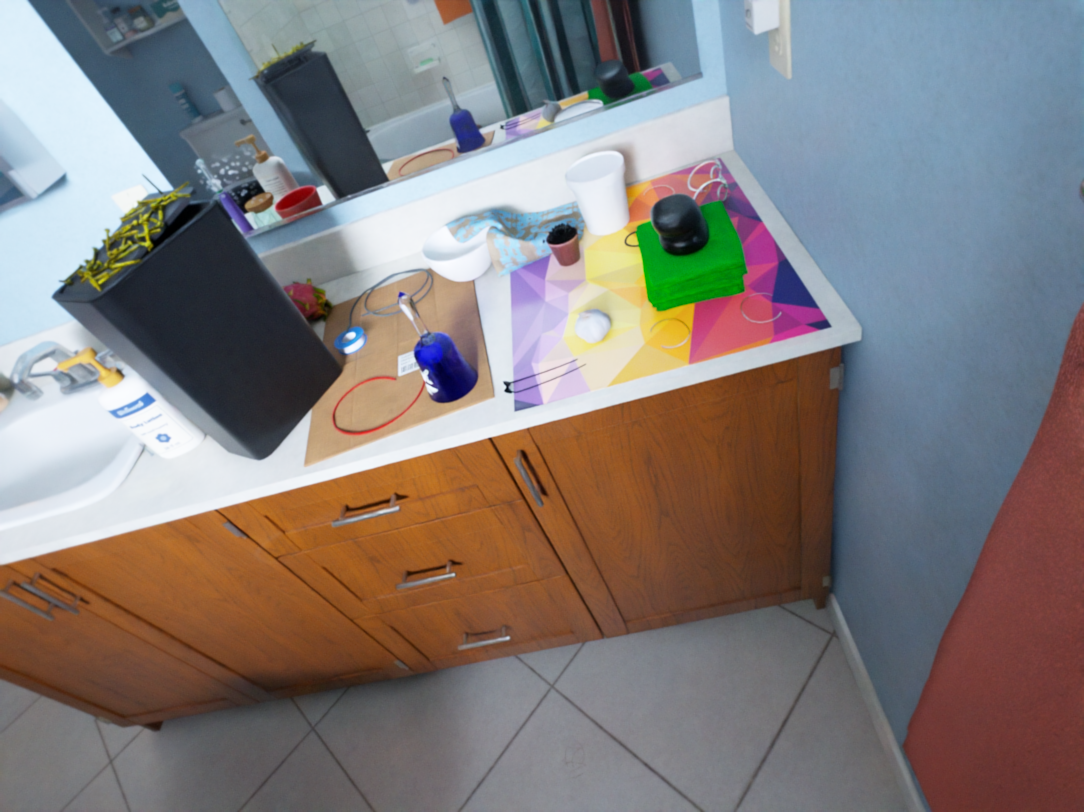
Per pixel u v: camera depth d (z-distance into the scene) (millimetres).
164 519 914
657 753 1247
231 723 1602
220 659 1325
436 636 1300
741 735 1222
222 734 1588
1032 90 355
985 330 471
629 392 779
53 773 1665
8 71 967
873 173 589
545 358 868
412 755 1399
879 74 526
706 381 801
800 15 658
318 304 1123
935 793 557
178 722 1655
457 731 1405
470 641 1326
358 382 968
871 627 1043
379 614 1205
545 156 1106
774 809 1123
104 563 1037
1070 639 279
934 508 654
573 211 1135
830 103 643
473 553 1076
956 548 625
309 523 987
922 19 442
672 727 1272
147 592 1112
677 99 1060
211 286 790
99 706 1473
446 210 1162
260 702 1497
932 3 425
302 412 943
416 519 983
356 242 1199
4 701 1907
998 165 403
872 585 970
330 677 1423
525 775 1296
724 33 971
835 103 631
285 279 1248
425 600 1173
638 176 1135
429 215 1167
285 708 1584
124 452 1031
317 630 1252
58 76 977
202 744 1586
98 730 1718
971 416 526
